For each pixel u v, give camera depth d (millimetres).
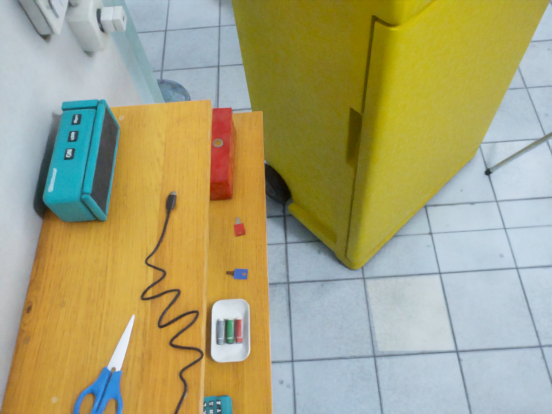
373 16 886
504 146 2124
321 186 1652
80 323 605
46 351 591
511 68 1604
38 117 691
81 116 680
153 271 633
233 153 1111
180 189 693
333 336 1768
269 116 1603
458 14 1007
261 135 1157
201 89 2394
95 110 691
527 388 1644
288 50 1208
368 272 1879
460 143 1758
